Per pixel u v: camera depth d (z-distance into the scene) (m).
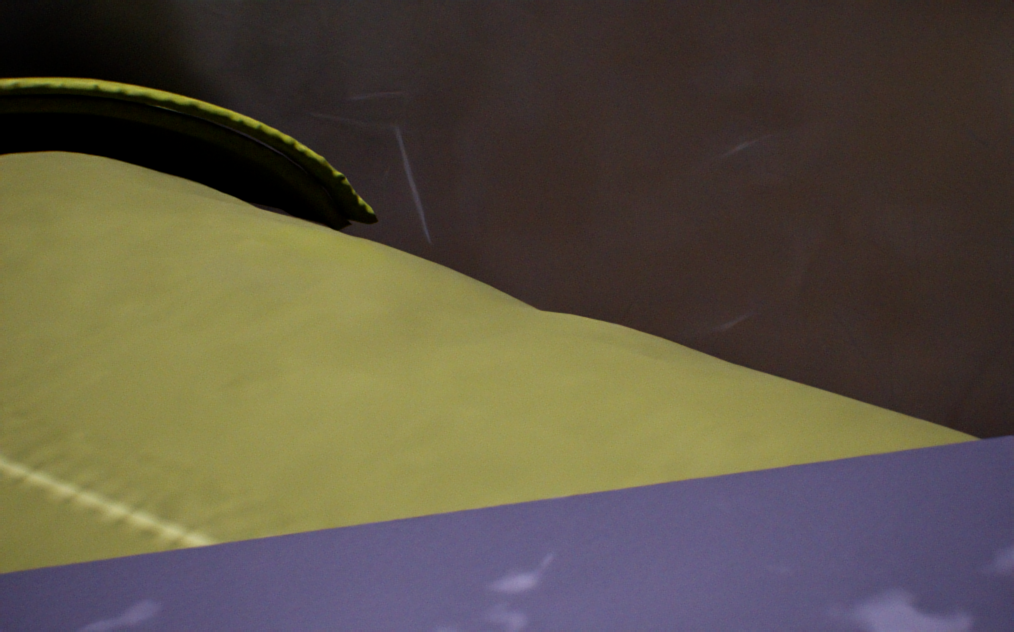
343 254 0.209
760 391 0.173
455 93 0.312
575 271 0.327
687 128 0.322
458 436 0.170
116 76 0.300
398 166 0.314
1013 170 0.337
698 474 0.160
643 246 0.328
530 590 0.088
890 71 0.326
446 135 0.314
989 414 0.354
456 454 0.168
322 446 0.174
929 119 0.330
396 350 0.186
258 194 0.282
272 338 0.194
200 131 0.263
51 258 0.217
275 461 0.174
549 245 0.325
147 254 0.214
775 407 0.170
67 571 0.100
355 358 0.186
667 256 0.330
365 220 0.271
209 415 0.184
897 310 0.342
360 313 0.195
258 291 0.205
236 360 0.192
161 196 0.232
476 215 0.320
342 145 0.311
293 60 0.304
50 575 0.100
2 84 0.256
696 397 0.171
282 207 0.280
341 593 0.091
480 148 0.316
